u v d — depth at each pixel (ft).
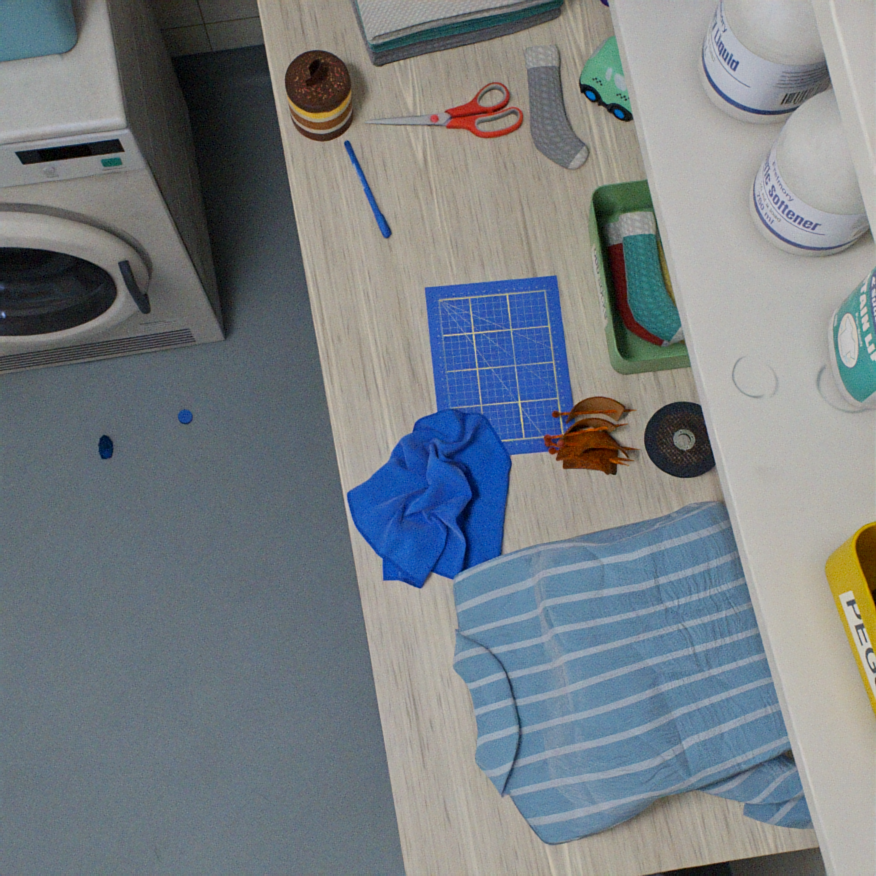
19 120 5.284
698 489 4.707
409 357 4.846
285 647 7.500
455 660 4.505
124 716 7.401
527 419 4.771
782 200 2.990
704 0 3.353
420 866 4.362
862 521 2.995
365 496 4.668
